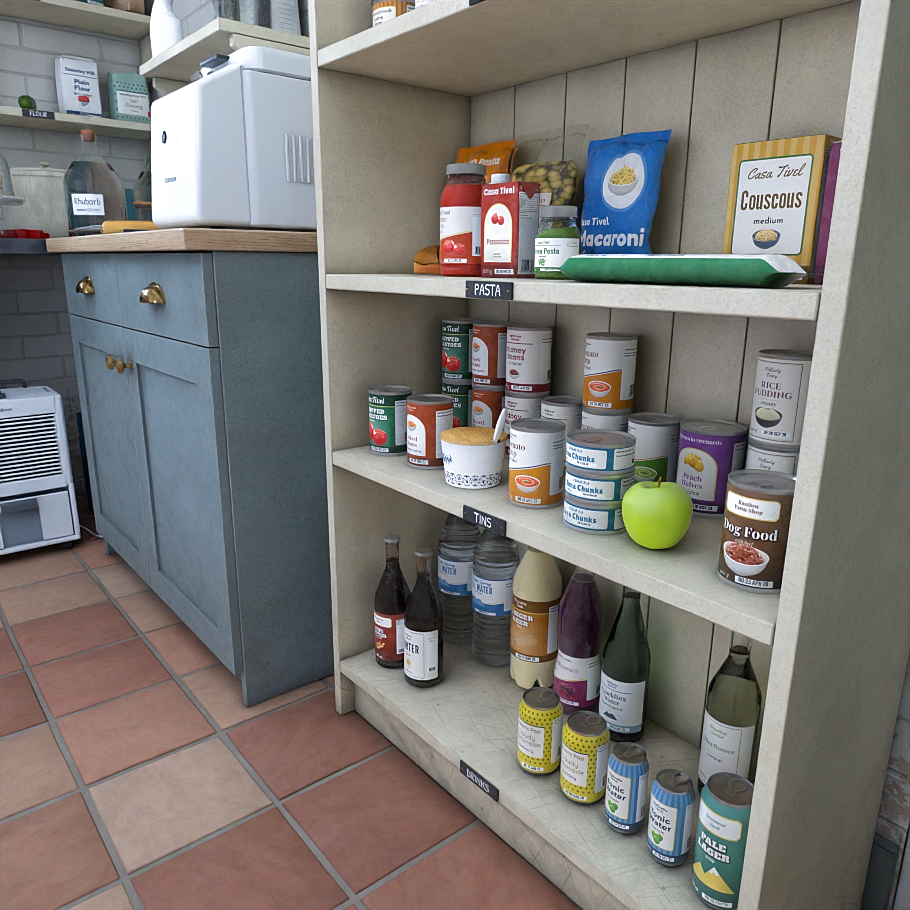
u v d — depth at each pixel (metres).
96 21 2.297
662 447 1.006
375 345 1.280
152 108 1.360
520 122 1.218
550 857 1.025
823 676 0.715
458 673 1.335
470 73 1.135
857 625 0.747
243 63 1.257
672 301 0.698
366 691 1.309
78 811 1.158
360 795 1.198
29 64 2.319
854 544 0.695
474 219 1.048
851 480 0.657
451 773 1.190
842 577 0.692
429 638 1.260
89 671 1.550
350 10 1.124
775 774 0.694
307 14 1.712
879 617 0.786
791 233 0.831
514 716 1.210
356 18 1.133
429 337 1.352
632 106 1.048
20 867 1.050
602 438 0.904
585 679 1.189
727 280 0.685
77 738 1.332
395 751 1.305
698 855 0.851
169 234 1.205
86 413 1.993
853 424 0.634
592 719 1.019
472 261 1.062
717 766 0.994
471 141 1.315
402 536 1.410
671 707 1.168
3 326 2.420
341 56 1.056
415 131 1.242
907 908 0.956
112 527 1.971
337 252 1.195
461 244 1.055
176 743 1.320
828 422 0.603
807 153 0.804
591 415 1.076
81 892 1.010
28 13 2.229
